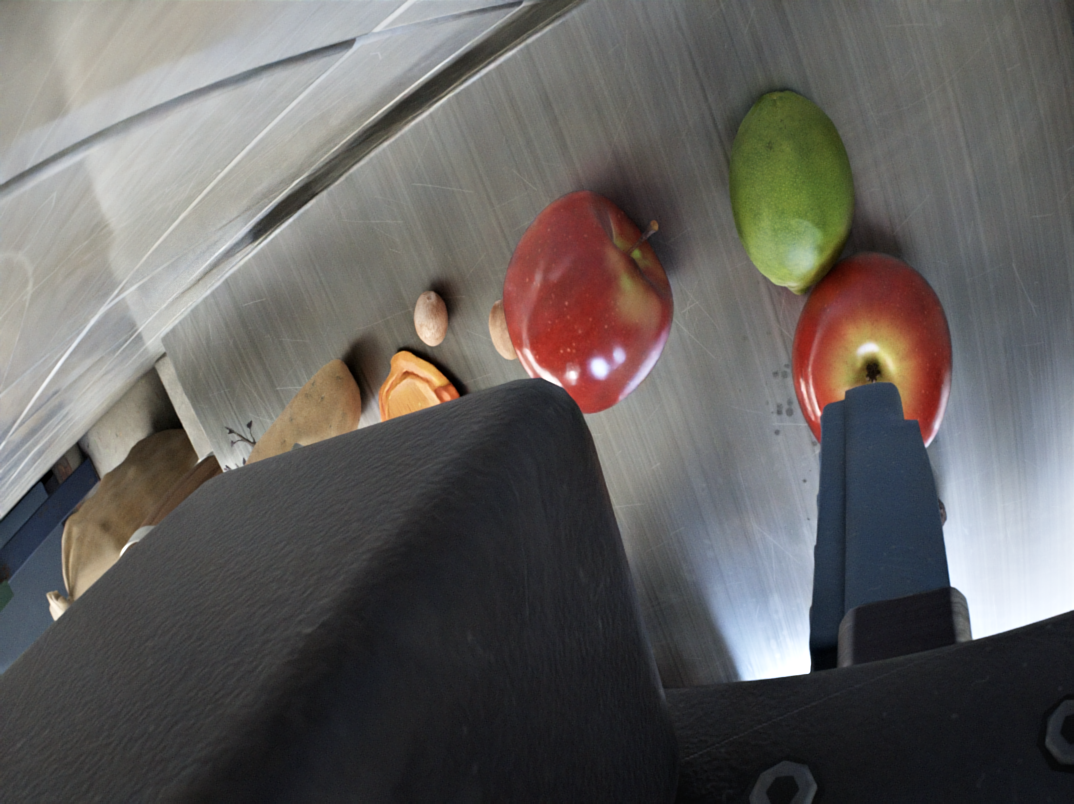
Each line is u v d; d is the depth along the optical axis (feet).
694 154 1.037
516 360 1.261
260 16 0.319
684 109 1.016
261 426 1.512
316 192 1.781
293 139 0.756
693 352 1.158
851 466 0.225
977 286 0.962
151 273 0.856
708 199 1.057
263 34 0.348
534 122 1.090
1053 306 0.920
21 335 0.479
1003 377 0.997
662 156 1.053
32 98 0.191
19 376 0.619
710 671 1.403
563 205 0.965
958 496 1.100
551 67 1.049
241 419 1.524
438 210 1.195
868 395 0.261
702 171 1.043
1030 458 1.026
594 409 1.010
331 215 1.259
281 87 0.490
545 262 0.937
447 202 1.185
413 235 1.227
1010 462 1.043
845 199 0.849
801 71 0.940
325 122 0.807
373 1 0.444
